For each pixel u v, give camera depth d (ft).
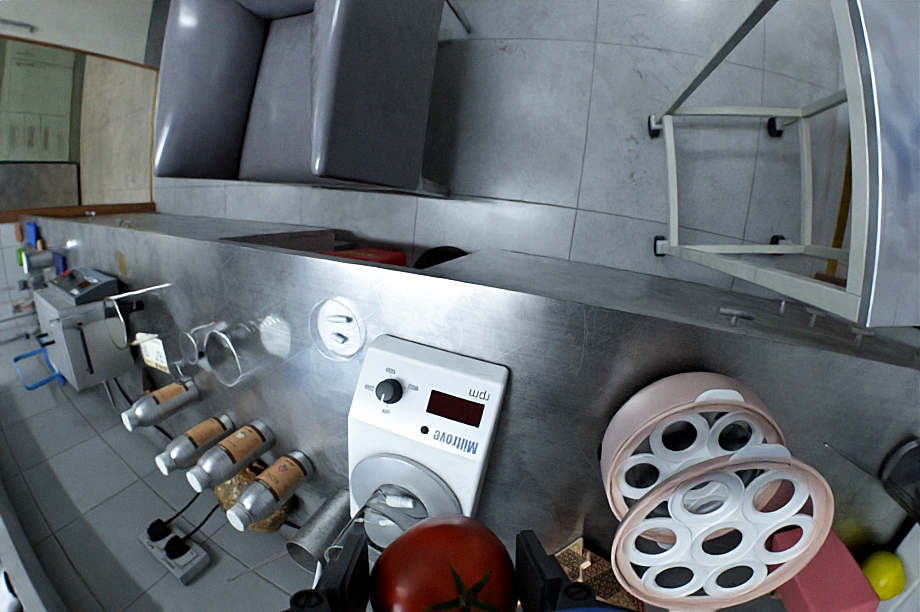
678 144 3.120
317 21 1.691
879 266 0.621
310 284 1.332
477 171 3.883
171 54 2.119
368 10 1.745
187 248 1.575
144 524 1.700
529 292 1.083
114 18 3.832
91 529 1.478
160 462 1.362
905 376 0.680
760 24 2.442
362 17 1.722
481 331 1.145
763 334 0.895
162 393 1.644
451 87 3.726
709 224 3.204
